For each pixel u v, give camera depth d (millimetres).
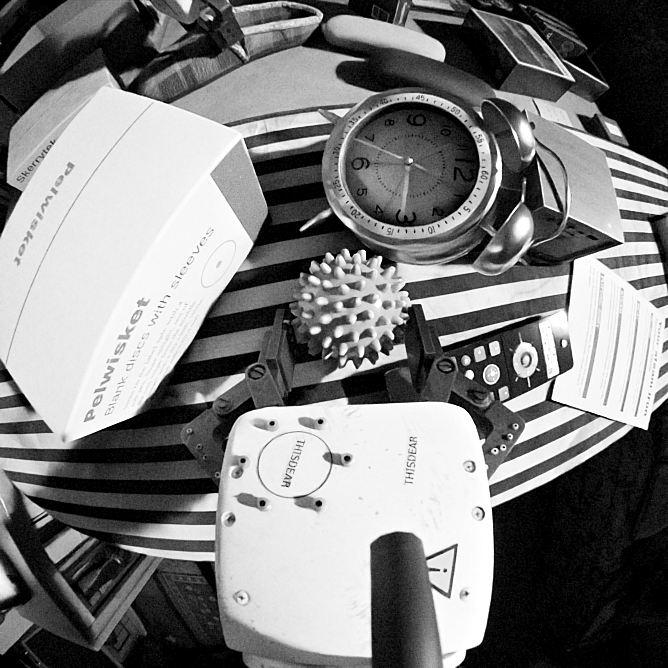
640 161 250
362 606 62
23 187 198
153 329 142
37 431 194
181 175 106
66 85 177
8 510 190
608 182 144
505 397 200
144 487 201
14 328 98
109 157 104
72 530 729
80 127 103
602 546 633
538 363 205
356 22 246
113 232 104
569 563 817
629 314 230
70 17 158
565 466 222
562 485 967
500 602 994
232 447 108
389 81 264
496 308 222
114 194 104
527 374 202
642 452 565
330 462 99
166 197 106
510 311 223
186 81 246
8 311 98
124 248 104
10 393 192
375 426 110
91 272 102
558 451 222
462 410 115
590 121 298
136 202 105
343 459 97
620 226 143
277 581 70
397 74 253
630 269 237
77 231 102
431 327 166
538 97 296
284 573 71
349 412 117
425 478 93
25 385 98
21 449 190
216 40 204
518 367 202
